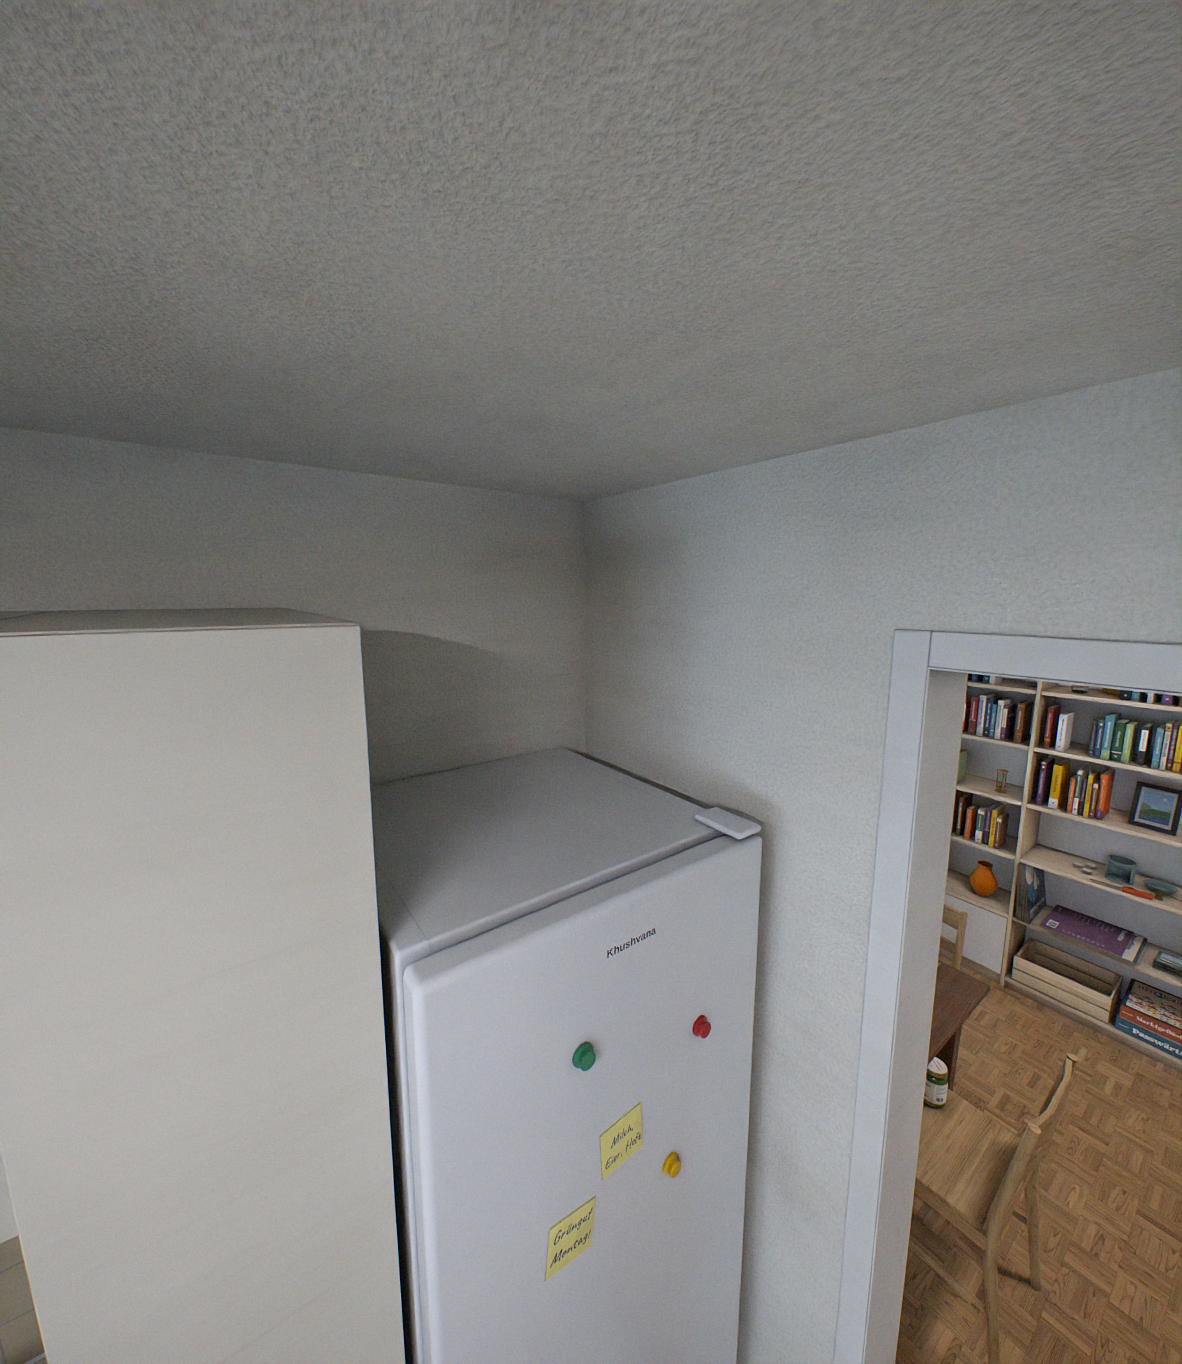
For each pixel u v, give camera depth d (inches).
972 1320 65.30
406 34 8.82
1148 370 22.11
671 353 20.54
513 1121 25.80
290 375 22.85
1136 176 11.77
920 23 8.62
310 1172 23.06
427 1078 22.76
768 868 40.12
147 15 8.50
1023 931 124.61
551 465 38.86
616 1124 30.20
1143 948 106.26
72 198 12.54
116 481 33.46
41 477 31.52
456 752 49.32
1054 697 116.63
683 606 44.72
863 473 32.06
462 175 11.81
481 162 11.45
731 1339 41.19
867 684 32.95
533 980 25.50
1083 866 112.21
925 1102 73.79
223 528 36.95
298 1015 21.98
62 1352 18.56
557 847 33.71
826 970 36.98
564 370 22.15
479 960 23.79
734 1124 37.77
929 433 29.11
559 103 10.07
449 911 26.99
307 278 15.74
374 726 44.61
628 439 32.14
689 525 43.41
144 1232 19.65
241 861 20.08
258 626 20.16
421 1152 23.33
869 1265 35.85
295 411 27.45
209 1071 20.30
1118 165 11.47
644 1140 31.96
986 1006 114.87
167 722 18.26
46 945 17.12
